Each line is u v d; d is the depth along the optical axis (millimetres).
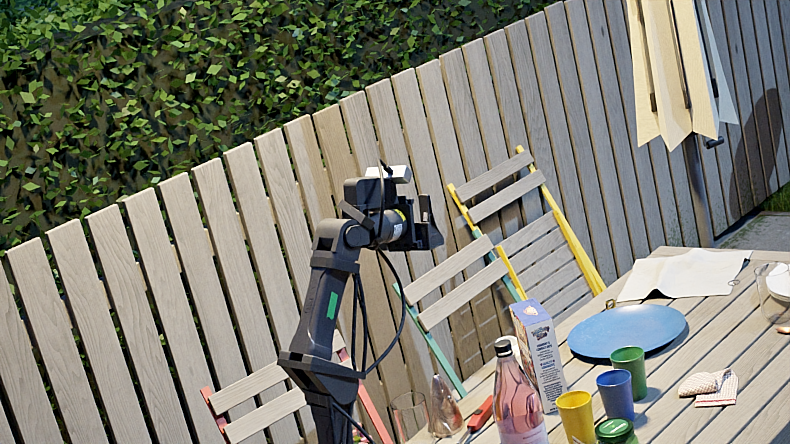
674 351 2706
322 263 2104
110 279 3175
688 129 3466
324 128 3667
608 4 4641
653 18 3378
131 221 3212
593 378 2680
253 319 3507
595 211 4632
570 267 4220
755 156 5445
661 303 2967
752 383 2475
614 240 4722
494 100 4204
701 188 3600
